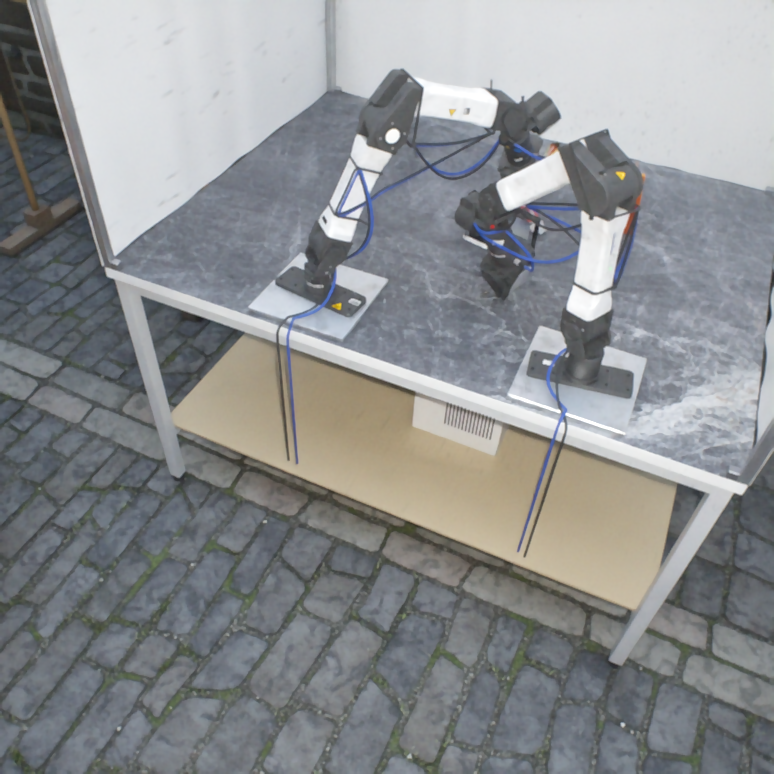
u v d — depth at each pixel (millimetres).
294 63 2045
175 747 1608
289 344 1499
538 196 1235
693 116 1887
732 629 1856
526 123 1378
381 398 2087
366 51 2158
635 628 1625
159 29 1502
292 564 1951
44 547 1962
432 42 2058
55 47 1250
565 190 1887
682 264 1663
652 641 1825
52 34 1235
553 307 1532
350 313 1463
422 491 1855
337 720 1666
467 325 1480
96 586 1888
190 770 1577
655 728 1669
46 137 3668
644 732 1667
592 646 1817
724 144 1896
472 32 1991
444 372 1379
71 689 1691
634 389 1345
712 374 1399
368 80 2217
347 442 1964
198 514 2058
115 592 1875
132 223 1639
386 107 1265
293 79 2069
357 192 1360
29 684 1694
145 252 1628
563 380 1342
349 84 2258
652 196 1881
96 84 1400
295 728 1647
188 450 2224
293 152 1986
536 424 1341
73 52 1319
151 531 2011
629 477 1908
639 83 1888
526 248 1442
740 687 1743
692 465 1234
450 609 1872
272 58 1943
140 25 1451
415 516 1799
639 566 1716
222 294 1528
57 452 2203
